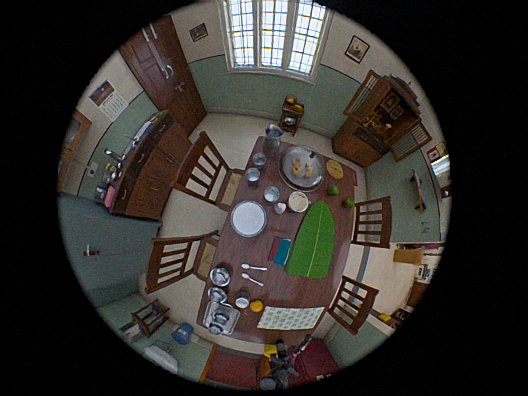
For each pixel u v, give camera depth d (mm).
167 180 1218
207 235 855
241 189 586
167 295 890
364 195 1323
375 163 1171
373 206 1114
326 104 1116
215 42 533
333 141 1577
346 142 1206
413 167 407
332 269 433
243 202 542
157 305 779
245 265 465
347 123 1133
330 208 543
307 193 573
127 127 599
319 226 506
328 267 431
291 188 584
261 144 681
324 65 595
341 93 833
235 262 471
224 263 469
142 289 839
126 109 471
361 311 216
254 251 488
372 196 1176
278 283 432
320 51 454
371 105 594
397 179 695
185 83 1023
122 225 577
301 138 1657
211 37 444
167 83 761
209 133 1729
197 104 1540
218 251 488
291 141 1631
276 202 561
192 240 642
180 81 920
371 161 1202
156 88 667
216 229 1236
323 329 654
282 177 605
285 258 464
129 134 666
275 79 1045
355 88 643
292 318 346
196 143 506
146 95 614
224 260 474
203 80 1187
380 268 875
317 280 422
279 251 477
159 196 1134
